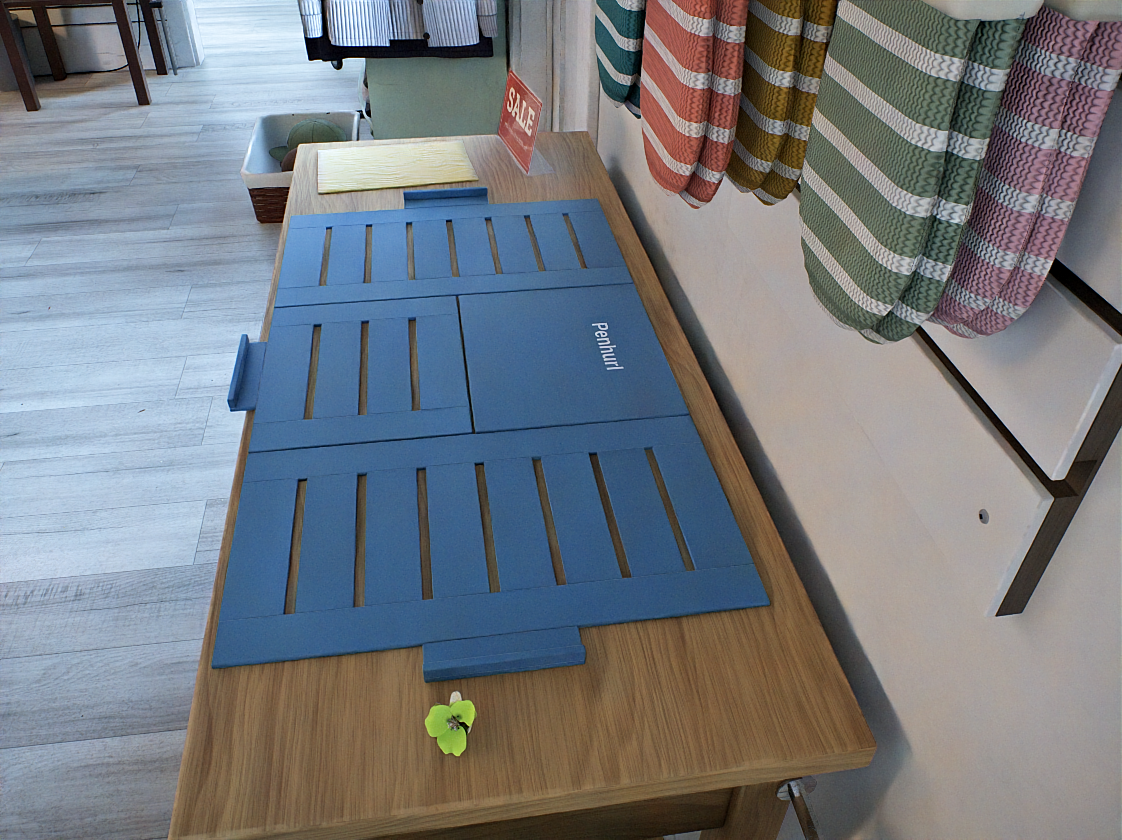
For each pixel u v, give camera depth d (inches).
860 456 22.03
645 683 21.35
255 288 97.56
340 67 155.08
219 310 93.97
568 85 78.22
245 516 25.29
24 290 96.76
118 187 117.56
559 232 39.10
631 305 34.45
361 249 37.66
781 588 23.72
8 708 56.44
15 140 130.23
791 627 22.71
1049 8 10.69
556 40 81.15
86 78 152.14
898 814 21.47
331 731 20.21
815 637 22.47
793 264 23.18
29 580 64.80
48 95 145.44
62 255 102.97
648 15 17.31
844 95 12.90
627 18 19.38
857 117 12.55
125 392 82.66
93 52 152.89
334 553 24.25
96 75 153.38
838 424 23.13
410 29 80.07
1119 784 13.87
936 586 18.97
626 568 24.20
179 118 137.34
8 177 119.94
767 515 25.86
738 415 30.99
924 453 17.55
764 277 25.30
